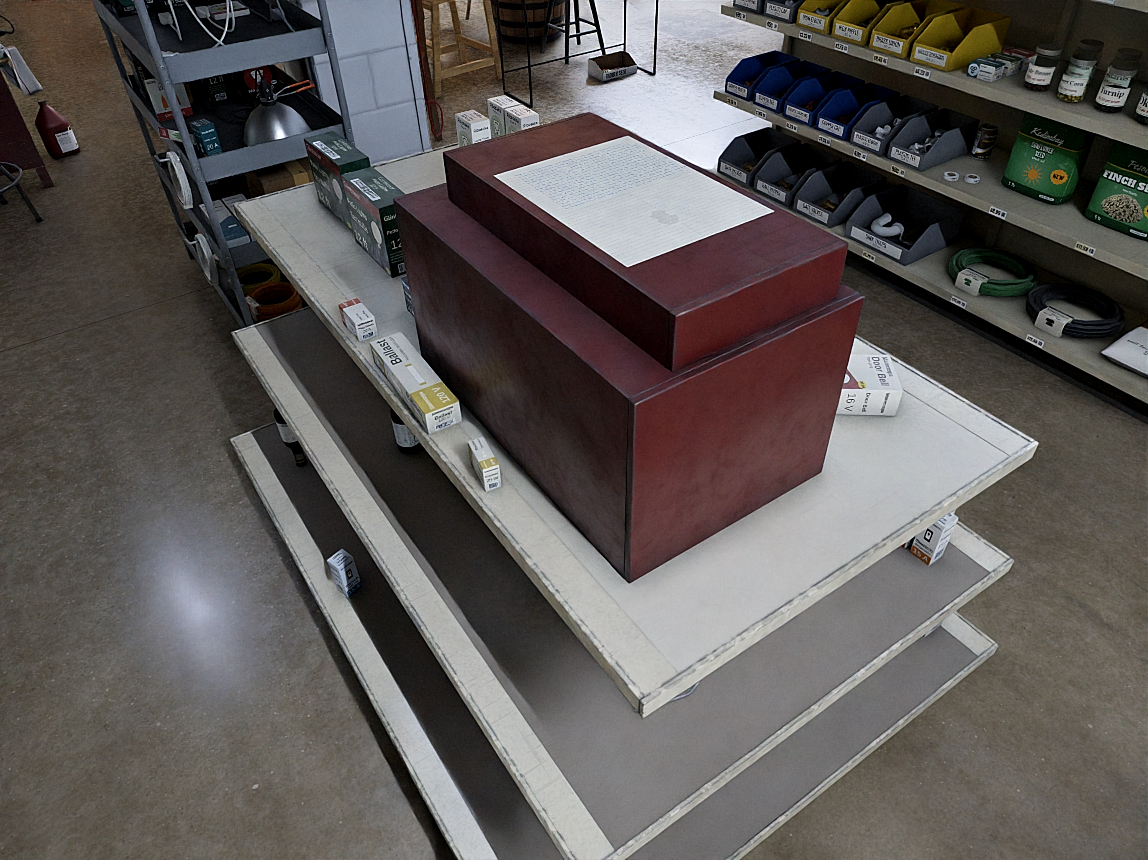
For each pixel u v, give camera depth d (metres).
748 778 1.618
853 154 3.062
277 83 2.953
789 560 1.139
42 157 4.420
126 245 3.650
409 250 1.334
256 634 2.078
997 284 2.906
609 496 1.054
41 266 3.525
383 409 1.958
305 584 2.195
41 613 2.143
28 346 3.071
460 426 1.370
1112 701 1.887
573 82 5.126
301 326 2.234
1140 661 1.963
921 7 2.898
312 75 2.987
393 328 1.594
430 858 1.661
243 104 2.912
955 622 1.880
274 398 1.995
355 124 3.140
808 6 3.061
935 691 1.749
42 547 2.315
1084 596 2.109
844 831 1.682
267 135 2.582
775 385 1.050
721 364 0.956
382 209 1.637
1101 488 2.395
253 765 1.817
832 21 2.969
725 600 1.091
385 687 1.787
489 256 1.156
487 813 1.578
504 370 1.189
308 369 2.085
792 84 3.483
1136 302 2.828
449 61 5.493
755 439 1.095
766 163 3.563
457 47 5.332
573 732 1.327
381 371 1.486
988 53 2.729
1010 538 2.260
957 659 1.808
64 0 6.955
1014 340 2.876
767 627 1.068
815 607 1.500
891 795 1.736
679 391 0.937
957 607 1.516
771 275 0.952
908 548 1.600
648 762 1.286
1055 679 1.932
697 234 1.029
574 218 1.069
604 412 0.972
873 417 1.363
